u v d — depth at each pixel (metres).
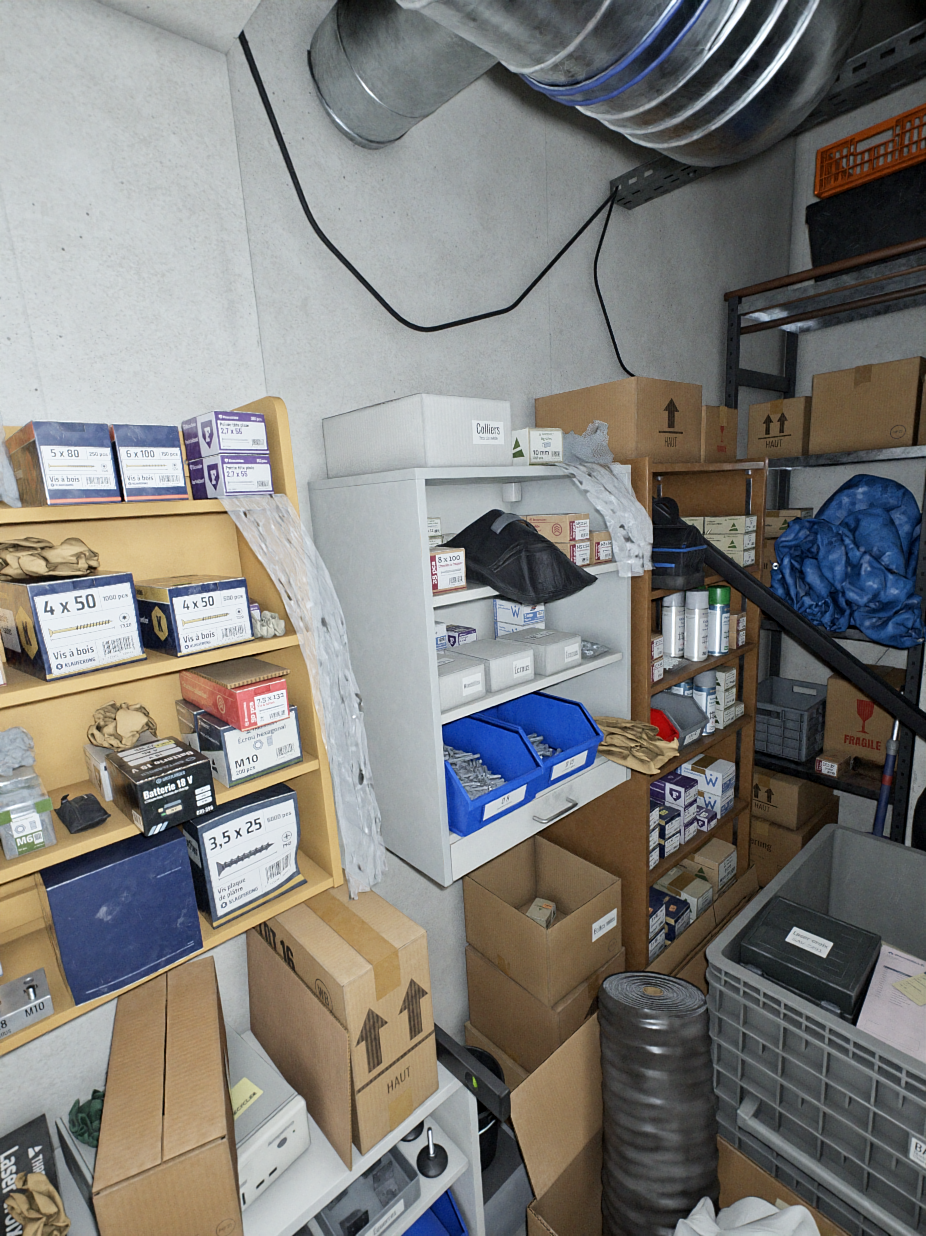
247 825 0.965
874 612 1.969
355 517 1.165
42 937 0.957
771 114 0.637
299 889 1.037
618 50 0.515
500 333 1.584
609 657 1.452
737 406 2.347
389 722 1.208
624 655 1.483
